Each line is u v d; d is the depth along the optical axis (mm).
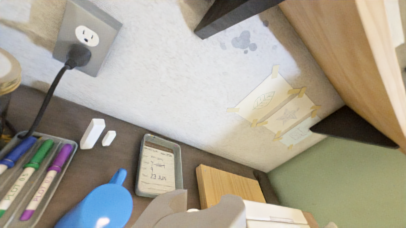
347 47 248
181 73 427
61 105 398
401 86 261
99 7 308
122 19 326
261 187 759
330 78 489
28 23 309
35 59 349
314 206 707
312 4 231
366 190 615
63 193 300
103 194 243
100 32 293
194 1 326
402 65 543
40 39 327
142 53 376
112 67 385
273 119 614
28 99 362
